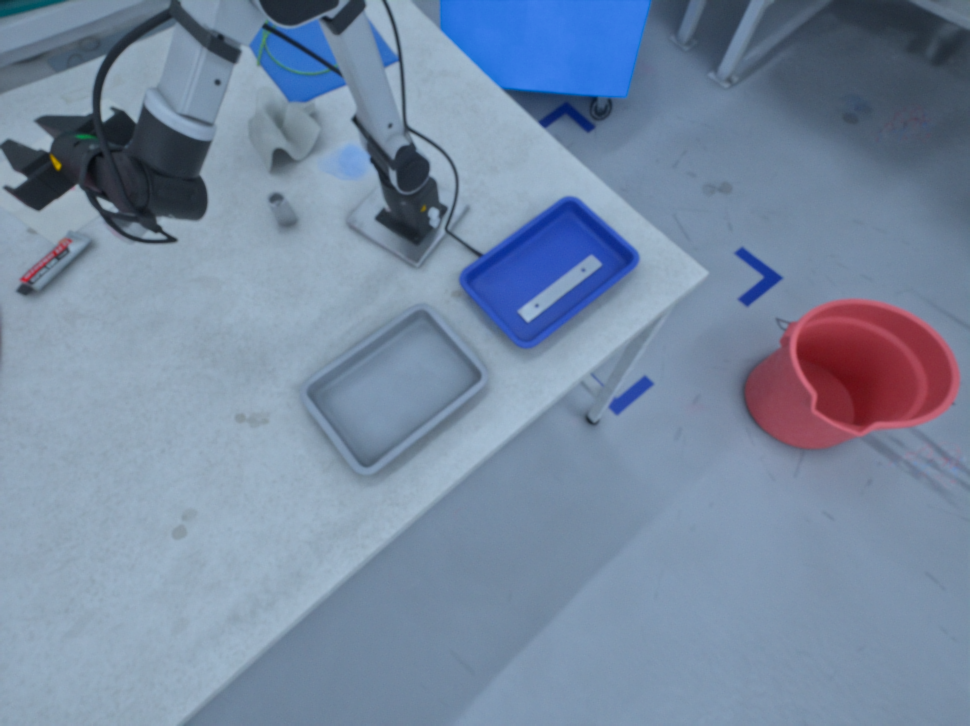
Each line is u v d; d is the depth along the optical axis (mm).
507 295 862
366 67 642
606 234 883
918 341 1419
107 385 812
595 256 888
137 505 747
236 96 1022
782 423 1516
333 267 889
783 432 1541
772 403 1507
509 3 1722
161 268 886
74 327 847
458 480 758
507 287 867
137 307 860
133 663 681
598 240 899
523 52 1800
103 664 682
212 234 911
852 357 1575
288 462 765
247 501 746
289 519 736
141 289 872
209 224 919
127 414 795
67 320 851
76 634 694
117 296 867
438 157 975
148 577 714
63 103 1006
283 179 955
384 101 690
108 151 579
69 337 841
